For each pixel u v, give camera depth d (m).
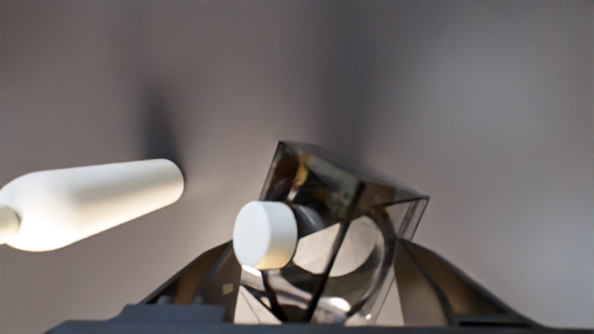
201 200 0.361
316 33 0.323
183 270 0.099
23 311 0.414
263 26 0.329
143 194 0.279
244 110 0.342
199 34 0.340
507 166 0.311
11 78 0.378
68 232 0.205
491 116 0.308
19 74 0.376
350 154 0.331
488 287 0.326
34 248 0.198
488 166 0.313
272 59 0.332
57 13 0.360
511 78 0.302
